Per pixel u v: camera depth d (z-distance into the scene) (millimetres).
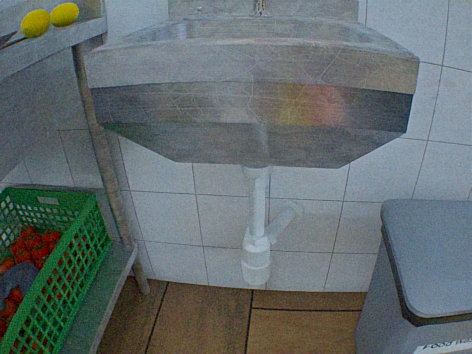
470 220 603
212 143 482
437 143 745
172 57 348
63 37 504
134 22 654
